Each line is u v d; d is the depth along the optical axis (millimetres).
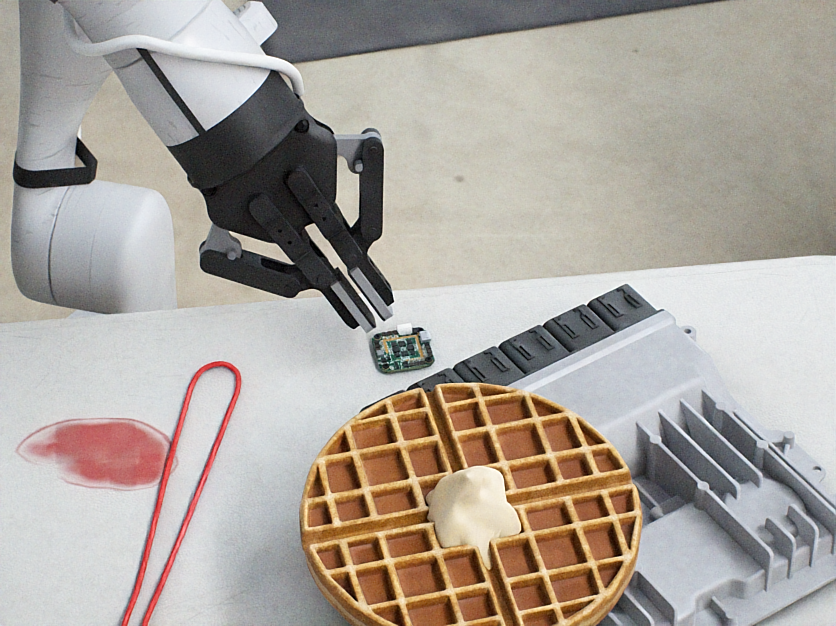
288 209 1370
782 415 1380
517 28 2909
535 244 2625
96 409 1391
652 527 1287
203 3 1314
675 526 1288
